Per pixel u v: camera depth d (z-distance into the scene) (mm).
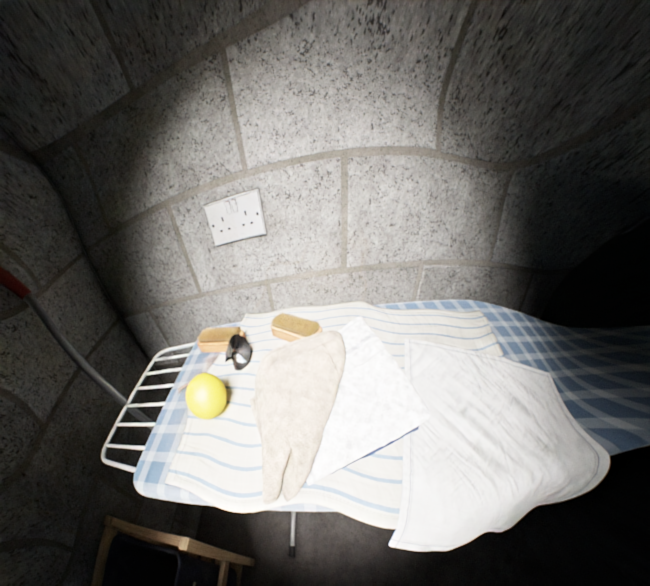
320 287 550
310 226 452
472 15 206
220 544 955
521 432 210
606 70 237
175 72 242
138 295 585
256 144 348
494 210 353
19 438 285
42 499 315
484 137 265
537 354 277
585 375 225
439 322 374
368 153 346
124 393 651
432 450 230
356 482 226
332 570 820
